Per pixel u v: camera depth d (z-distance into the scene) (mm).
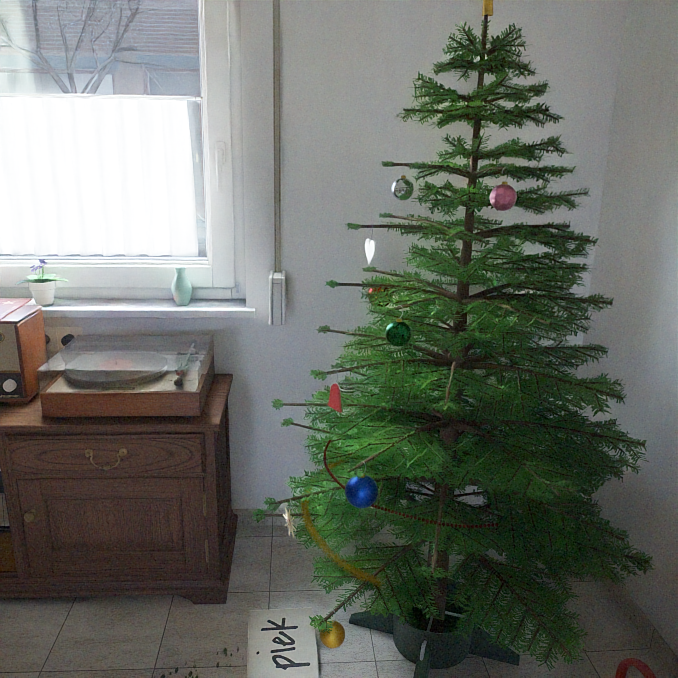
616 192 1999
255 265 2078
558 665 1729
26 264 2141
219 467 1980
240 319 2129
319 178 2011
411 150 2005
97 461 1775
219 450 1981
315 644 1724
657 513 1773
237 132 2065
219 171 2020
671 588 1703
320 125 1963
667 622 1720
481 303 1398
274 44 1858
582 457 1400
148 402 1744
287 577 2073
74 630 1818
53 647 1753
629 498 1922
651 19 1792
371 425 1497
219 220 2125
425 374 1391
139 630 1826
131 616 1881
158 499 1840
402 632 1726
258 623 1797
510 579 1424
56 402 1726
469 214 1452
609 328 2047
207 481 1834
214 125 2035
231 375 2140
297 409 2240
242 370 2183
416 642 1695
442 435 1605
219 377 2116
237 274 2203
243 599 1966
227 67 1987
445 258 1391
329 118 1959
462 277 1396
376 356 1500
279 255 2044
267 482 2317
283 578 2068
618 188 1987
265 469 2301
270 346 2164
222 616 1891
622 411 1966
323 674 1686
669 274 1718
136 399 1739
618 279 1990
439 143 2004
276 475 2311
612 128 2021
